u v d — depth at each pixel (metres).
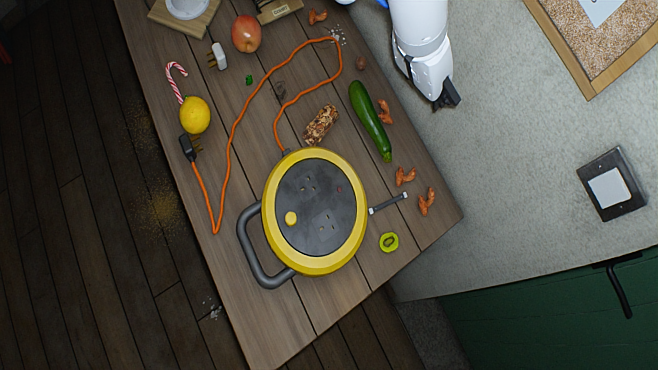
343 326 1.535
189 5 0.821
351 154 0.819
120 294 1.417
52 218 1.448
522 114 0.560
